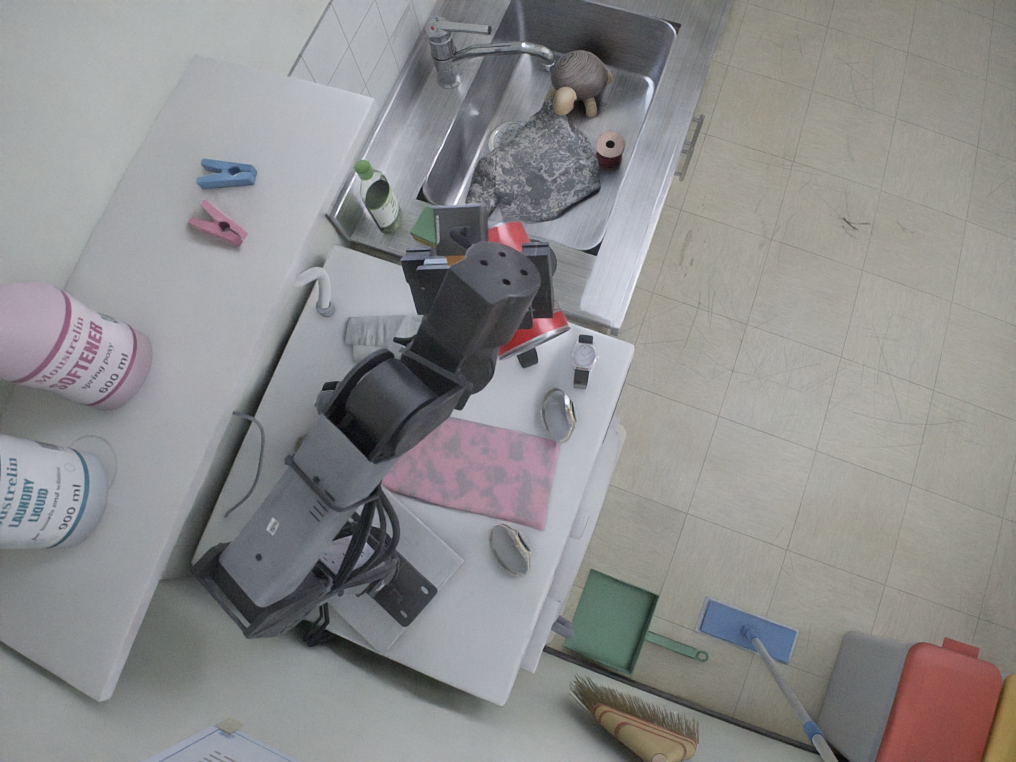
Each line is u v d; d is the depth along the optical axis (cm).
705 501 184.2
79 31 56.1
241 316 62.2
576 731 109.5
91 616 56.4
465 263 46.8
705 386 192.1
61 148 59.2
